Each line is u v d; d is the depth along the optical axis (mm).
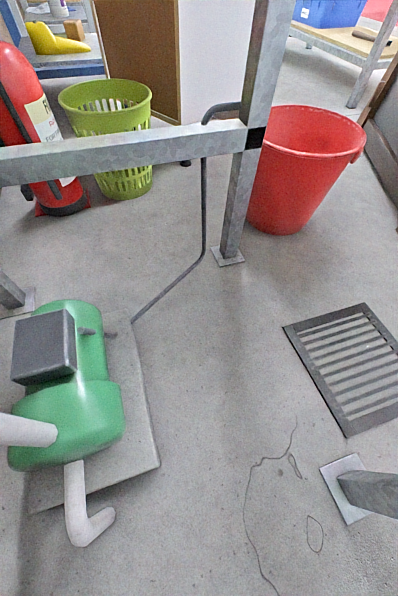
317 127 694
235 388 506
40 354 308
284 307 617
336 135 669
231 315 602
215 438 455
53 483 375
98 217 798
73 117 641
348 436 456
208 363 534
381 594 351
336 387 510
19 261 688
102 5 739
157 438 454
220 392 501
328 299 632
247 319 596
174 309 609
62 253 707
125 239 743
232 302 623
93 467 387
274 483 419
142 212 815
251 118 404
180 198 861
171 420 471
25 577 355
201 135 402
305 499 408
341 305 623
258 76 359
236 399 494
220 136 413
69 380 329
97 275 665
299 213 682
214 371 525
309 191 614
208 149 425
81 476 313
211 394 498
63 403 298
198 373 522
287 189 615
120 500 404
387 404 493
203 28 670
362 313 610
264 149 574
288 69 1693
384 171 893
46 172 377
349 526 390
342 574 361
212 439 454
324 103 1363
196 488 414
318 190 618
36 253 706
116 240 740
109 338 509
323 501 407
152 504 402
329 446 451
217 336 570
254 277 669
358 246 742
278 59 350
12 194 859
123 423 344
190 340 563
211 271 678
